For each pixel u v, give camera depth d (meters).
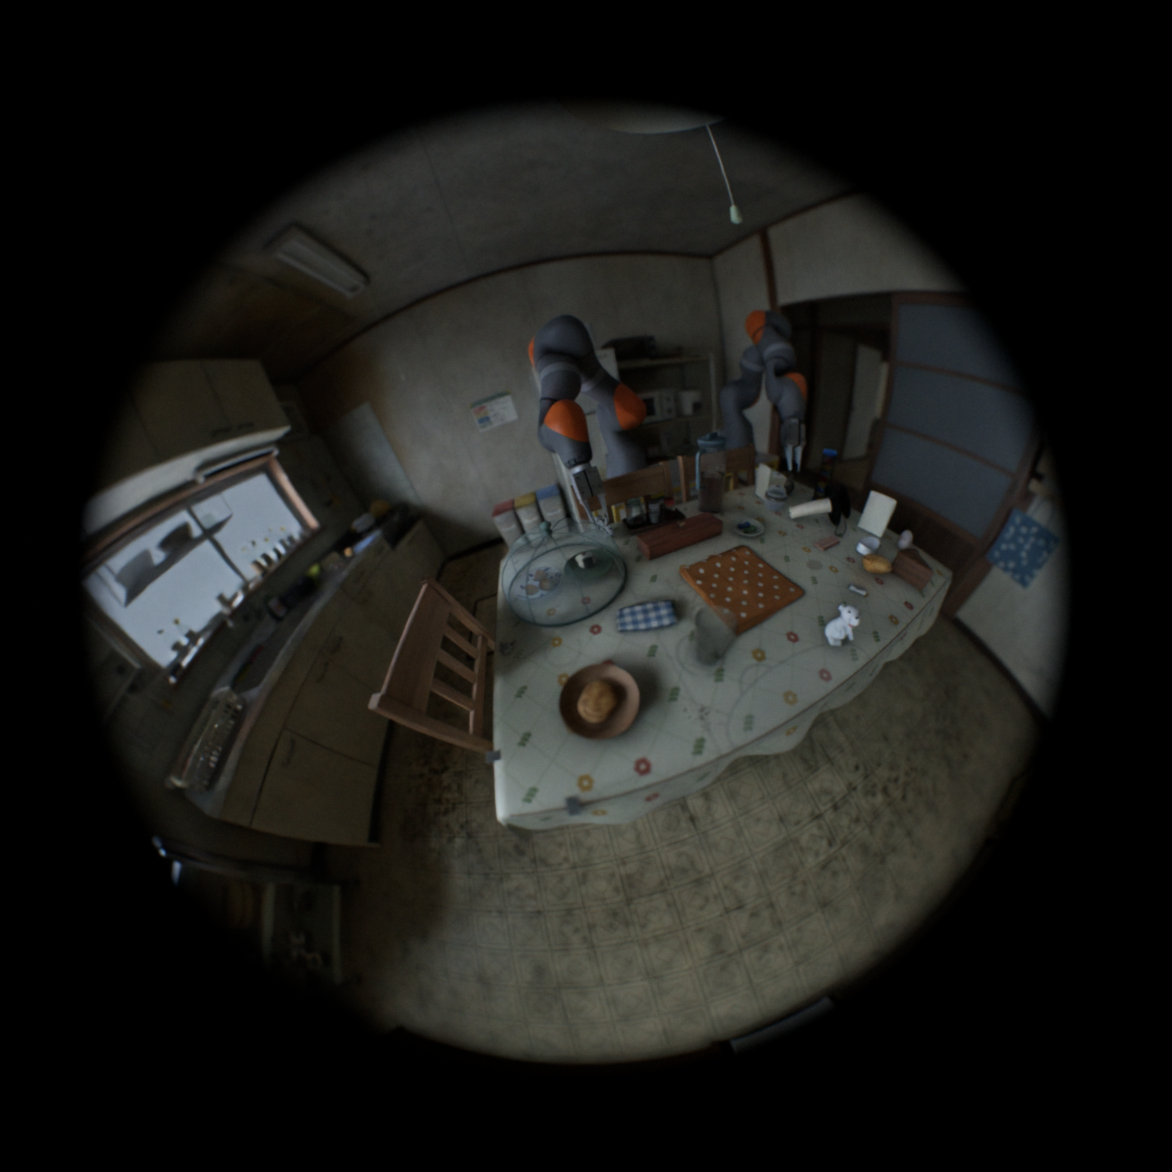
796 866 0.369
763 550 0.560
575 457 0.668
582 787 0.301
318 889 0.366
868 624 0.321
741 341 1.396
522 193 0.376
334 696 0.835
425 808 0.802
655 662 0.428
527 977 0.267
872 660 0.281
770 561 0.526
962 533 0.463
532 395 1.755
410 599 1.711
